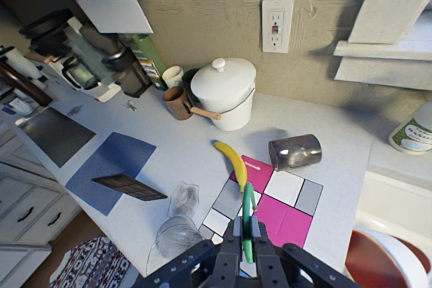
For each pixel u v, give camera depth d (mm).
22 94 1078
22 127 878
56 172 616
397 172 355
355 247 365
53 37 663
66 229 1536
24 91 871
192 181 457
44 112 913
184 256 107
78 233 1483
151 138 593
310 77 449
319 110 485
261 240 117
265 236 132
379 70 348
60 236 1511
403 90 364
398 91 371
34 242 1311
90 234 1449
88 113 797
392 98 388
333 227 325
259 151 458
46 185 1259
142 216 436
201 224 388
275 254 104
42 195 1247
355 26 311
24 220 1209
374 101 413
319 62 407
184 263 101
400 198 401
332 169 386
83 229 1493
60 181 587
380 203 459
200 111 425
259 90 580
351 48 327
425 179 333
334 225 327
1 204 1082
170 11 512
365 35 314
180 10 492
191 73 611
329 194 359
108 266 1259
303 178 389
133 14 391
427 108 304
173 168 497
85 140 678
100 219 461
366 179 404
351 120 442
